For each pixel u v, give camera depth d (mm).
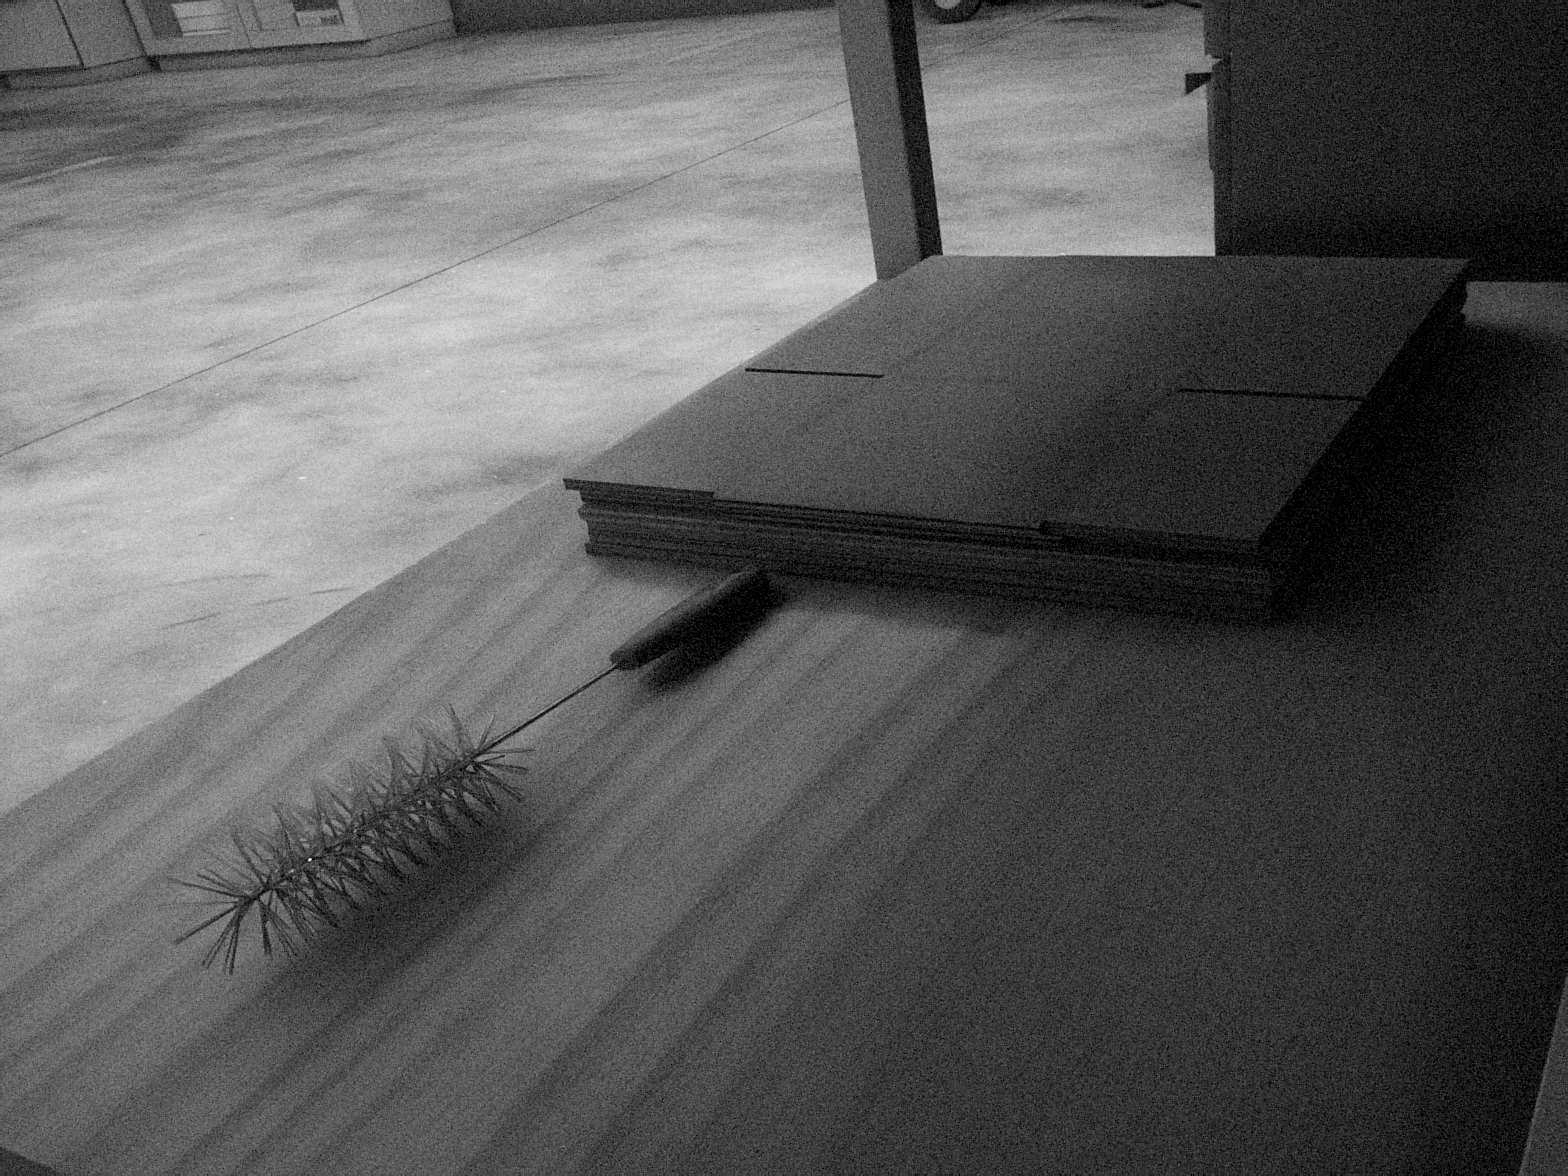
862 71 1171
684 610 723
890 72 1162
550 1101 478
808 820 595
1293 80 1175
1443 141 1154
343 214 2683
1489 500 768
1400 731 599
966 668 684
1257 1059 458
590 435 1527
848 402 878
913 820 586
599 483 817
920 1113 455
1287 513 696
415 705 715
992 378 883
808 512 759
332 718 714
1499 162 1146
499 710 701
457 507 1399
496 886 581
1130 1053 466
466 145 3175
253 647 1191
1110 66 3065
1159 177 2191
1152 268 1037
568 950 542
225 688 754
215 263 2453
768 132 2886
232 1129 484
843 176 2459
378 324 2001
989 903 537
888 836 579
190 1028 530
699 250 2144
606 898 566
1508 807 549
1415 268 967
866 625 731
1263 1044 463
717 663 716
